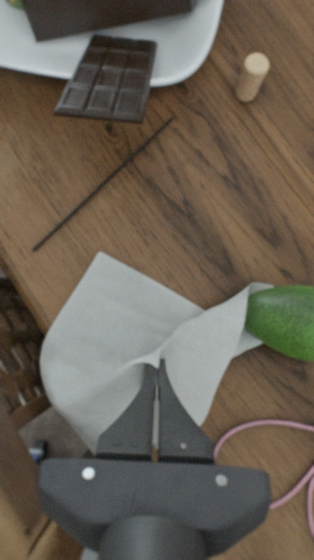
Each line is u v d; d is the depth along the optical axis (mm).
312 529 355
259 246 405
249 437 372
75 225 403
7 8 435
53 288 391
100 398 317
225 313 355
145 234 403
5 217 402
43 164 413
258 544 356
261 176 418
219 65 439
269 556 355
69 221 403
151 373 283
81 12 404
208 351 342
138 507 193
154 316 388
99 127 422
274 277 400
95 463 211
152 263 398
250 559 354
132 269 394
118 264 395
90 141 419
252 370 382
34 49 426
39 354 482
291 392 379
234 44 445
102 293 389
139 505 193
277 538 358
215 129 426
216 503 196
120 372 305
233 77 436
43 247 398
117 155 418
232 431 368
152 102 429
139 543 172
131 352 381
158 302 390
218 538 192
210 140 423
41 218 403
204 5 401
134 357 380
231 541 201
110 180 412
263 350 386
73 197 408
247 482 206
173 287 394
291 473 368
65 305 386
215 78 436
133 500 195
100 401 319
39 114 423
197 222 406
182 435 232
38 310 387
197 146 422
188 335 338
